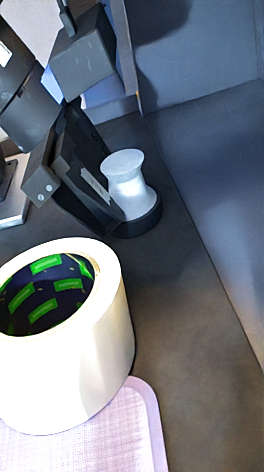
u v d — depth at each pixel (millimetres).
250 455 253
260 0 616
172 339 334
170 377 309
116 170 429
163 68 649
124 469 262
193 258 395
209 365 308
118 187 434
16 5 2132
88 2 5920
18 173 587
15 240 487
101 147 459
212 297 355
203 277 374
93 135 455
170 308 357
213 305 348
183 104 669
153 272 394
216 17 633
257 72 675
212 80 668
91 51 348
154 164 537
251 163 502
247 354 307
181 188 499
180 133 600
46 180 352
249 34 650
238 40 651
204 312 345
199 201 472
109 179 434
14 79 367
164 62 646
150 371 317
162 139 599
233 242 410
